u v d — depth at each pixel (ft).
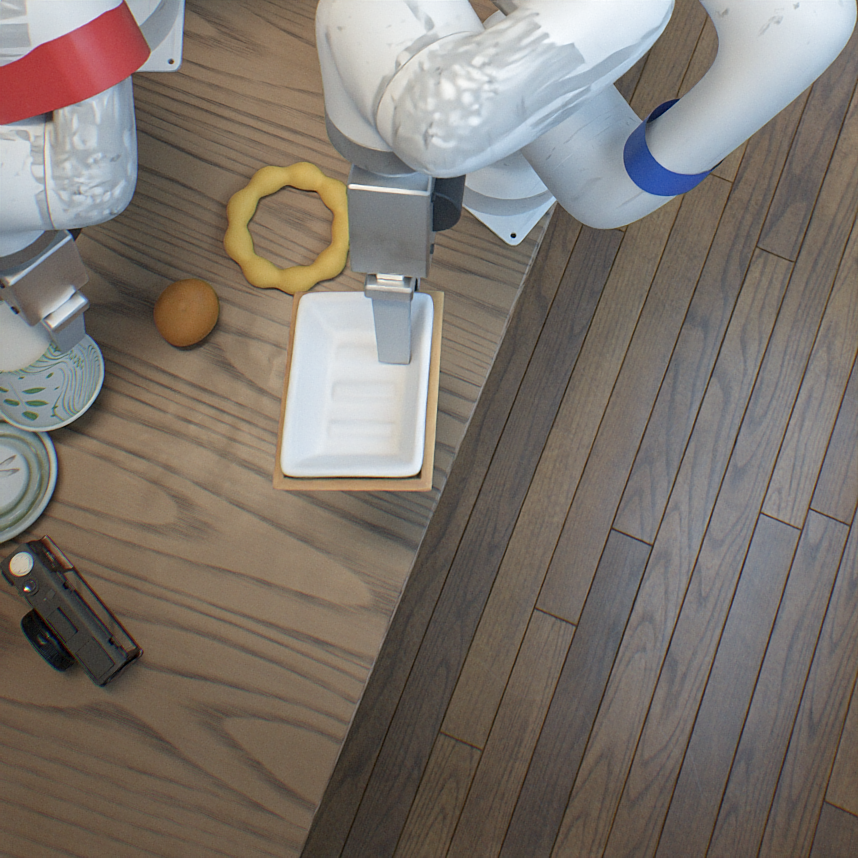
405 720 6.195
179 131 4.231
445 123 2.439
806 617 6.465
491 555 6.395
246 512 3.977
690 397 6.661
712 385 6.685
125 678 3.847
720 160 3.278
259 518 3.976
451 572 6.361
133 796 3.782
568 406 6.594
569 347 6.664
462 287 4.193
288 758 3.836
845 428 6.697
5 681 3.820
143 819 3.771
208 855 3.765
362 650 3.917
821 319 6.820
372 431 3.174
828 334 6.803
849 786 6.309
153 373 4.047
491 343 4.160
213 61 4.296
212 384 4.055
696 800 6.232
